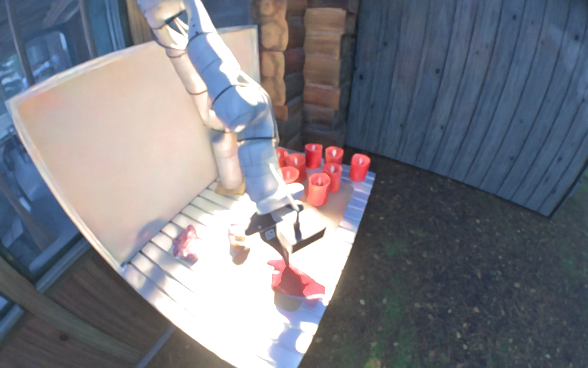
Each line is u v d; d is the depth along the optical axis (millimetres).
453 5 1195
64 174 383
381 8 1507
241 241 638
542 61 998
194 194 849
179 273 607
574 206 1668
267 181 407
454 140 1845
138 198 613
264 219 451
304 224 358
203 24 332
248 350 465
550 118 1174
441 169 2076
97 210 489
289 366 428
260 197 395
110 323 693
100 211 499
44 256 441
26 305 364
